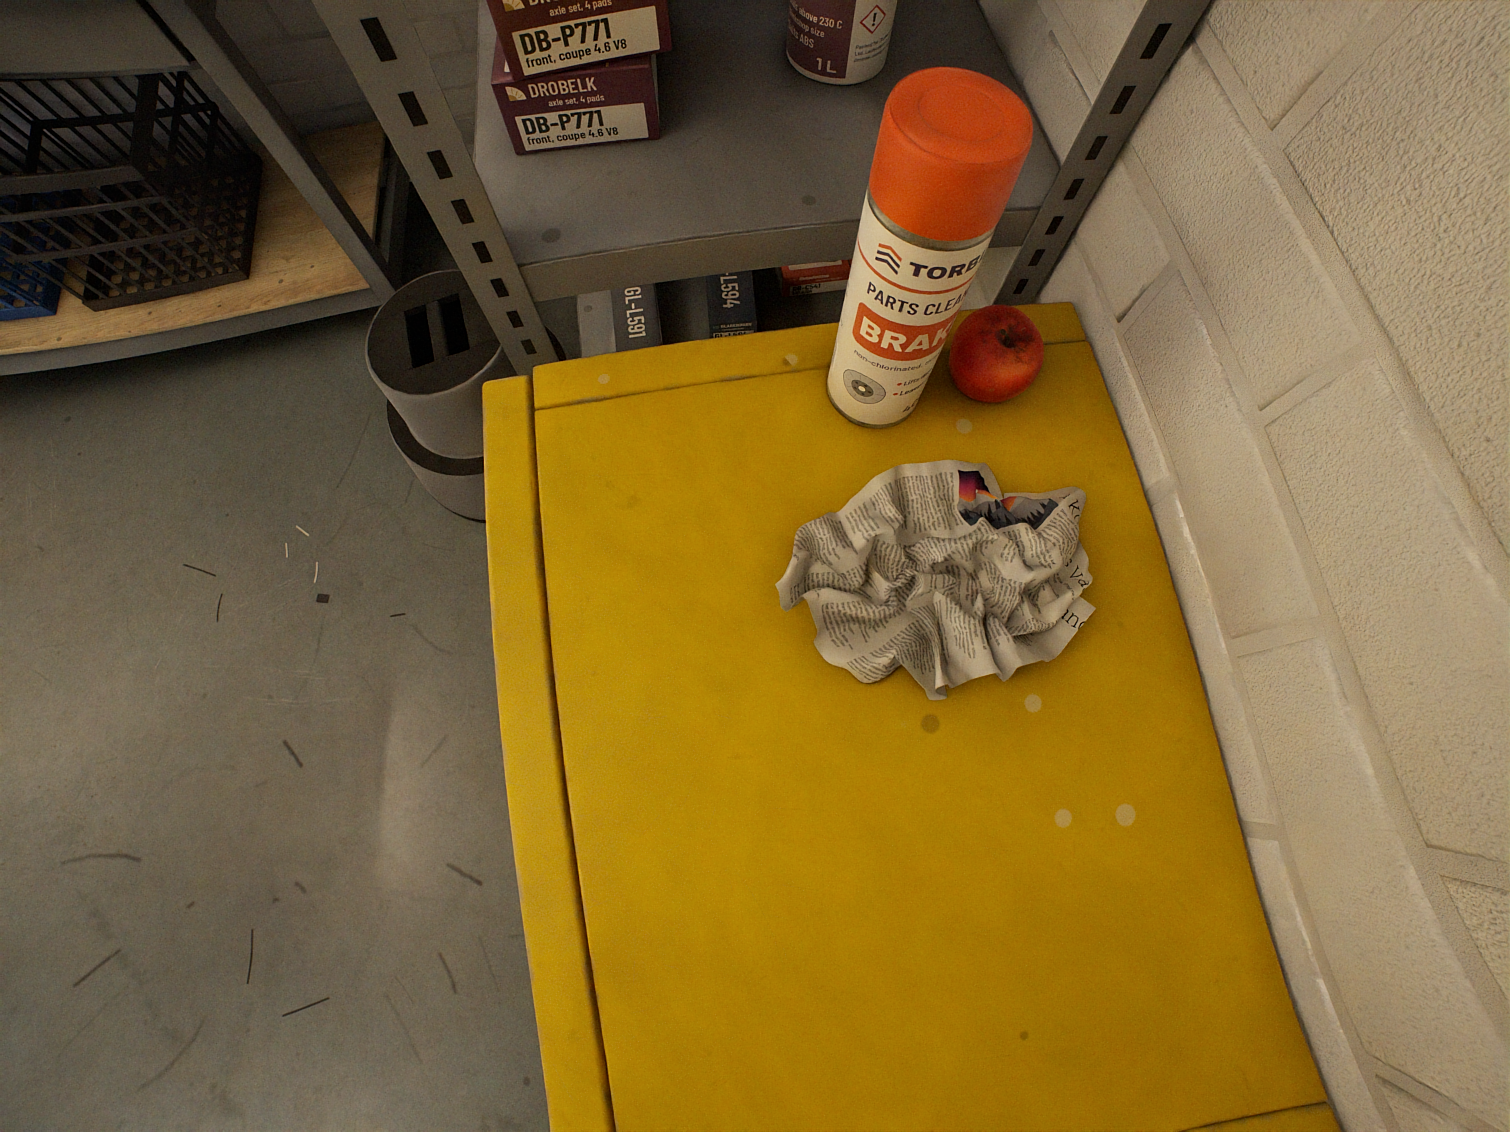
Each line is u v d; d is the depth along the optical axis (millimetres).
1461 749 264
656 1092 353
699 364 491
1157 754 412
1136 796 404
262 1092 1091
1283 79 296
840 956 377
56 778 1247
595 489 462
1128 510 462
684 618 437
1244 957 374
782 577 412
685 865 393
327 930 1175
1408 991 304
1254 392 352
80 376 1533
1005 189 274
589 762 410
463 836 1237
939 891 388
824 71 493
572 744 413
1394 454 275
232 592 1371
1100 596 443
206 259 1344
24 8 775
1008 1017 366
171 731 1279
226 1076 1097
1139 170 413
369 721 1298
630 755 411
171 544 1402
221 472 1456
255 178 1389
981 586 442
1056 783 407
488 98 500
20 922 1169
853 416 470
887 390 427
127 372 1537
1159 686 425
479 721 1303
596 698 421
